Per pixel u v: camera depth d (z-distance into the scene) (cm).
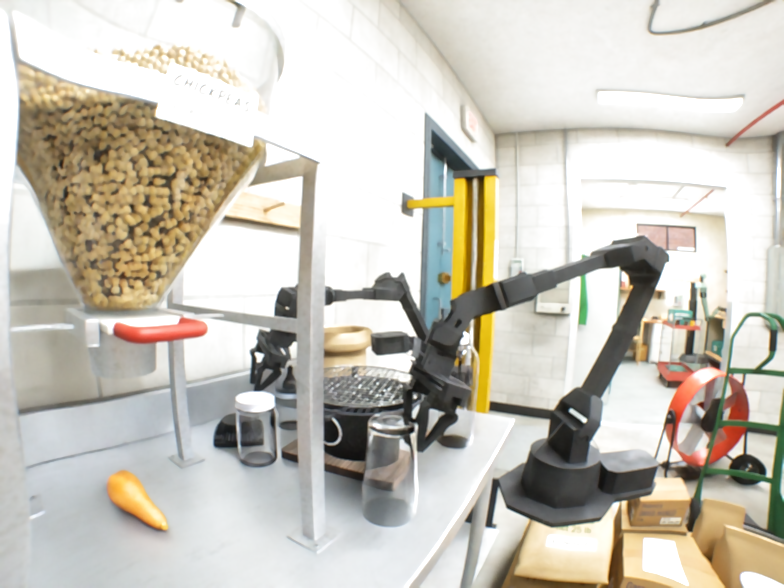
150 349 36.1
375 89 140.4
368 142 138.4
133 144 25.0
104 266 29.1
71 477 40.3
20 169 21.8
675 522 91.2
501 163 331.5
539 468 50.6
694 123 214.2
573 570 87.1
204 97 25.3
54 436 43.9
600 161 285.0
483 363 150.7
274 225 99.0
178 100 23.2
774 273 192.7
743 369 118.9
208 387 79.4
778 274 191.1
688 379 185.3
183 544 35.6
